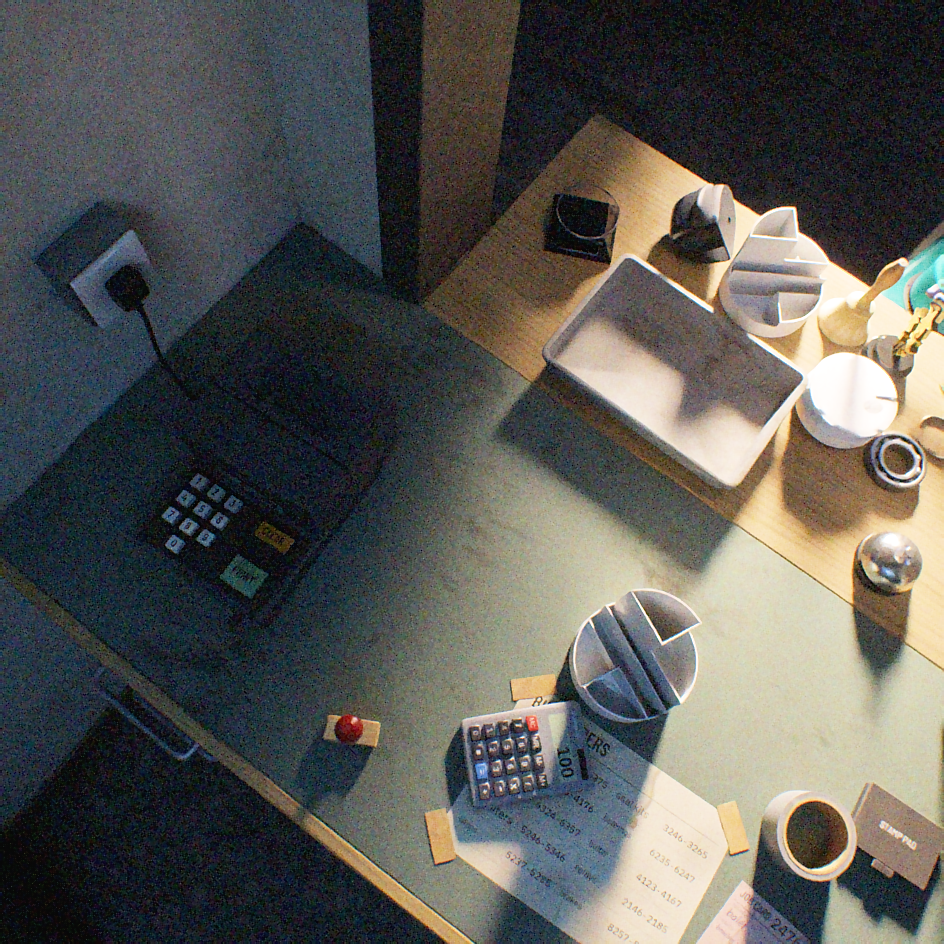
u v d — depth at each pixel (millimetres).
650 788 965
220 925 1689
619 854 937
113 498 1020
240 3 820
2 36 623
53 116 711
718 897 931
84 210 816
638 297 1193
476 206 1113
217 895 1708
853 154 2588
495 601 1023
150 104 803
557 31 2640
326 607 1000
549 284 1191
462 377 1125
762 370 1168
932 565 1099
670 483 1102
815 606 1063
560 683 996
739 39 2713
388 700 970
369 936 1711
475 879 913
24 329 845
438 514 1054
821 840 963
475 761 943
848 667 1039
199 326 1112
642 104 2568
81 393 997
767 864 948
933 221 2528
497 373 1133
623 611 978
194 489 978
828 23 2789
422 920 893
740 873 942
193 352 1098
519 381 1132
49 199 767
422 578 1023
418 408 1103
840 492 1122
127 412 1060
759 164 2532
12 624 1182
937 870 963
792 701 1017
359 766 942
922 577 1091
